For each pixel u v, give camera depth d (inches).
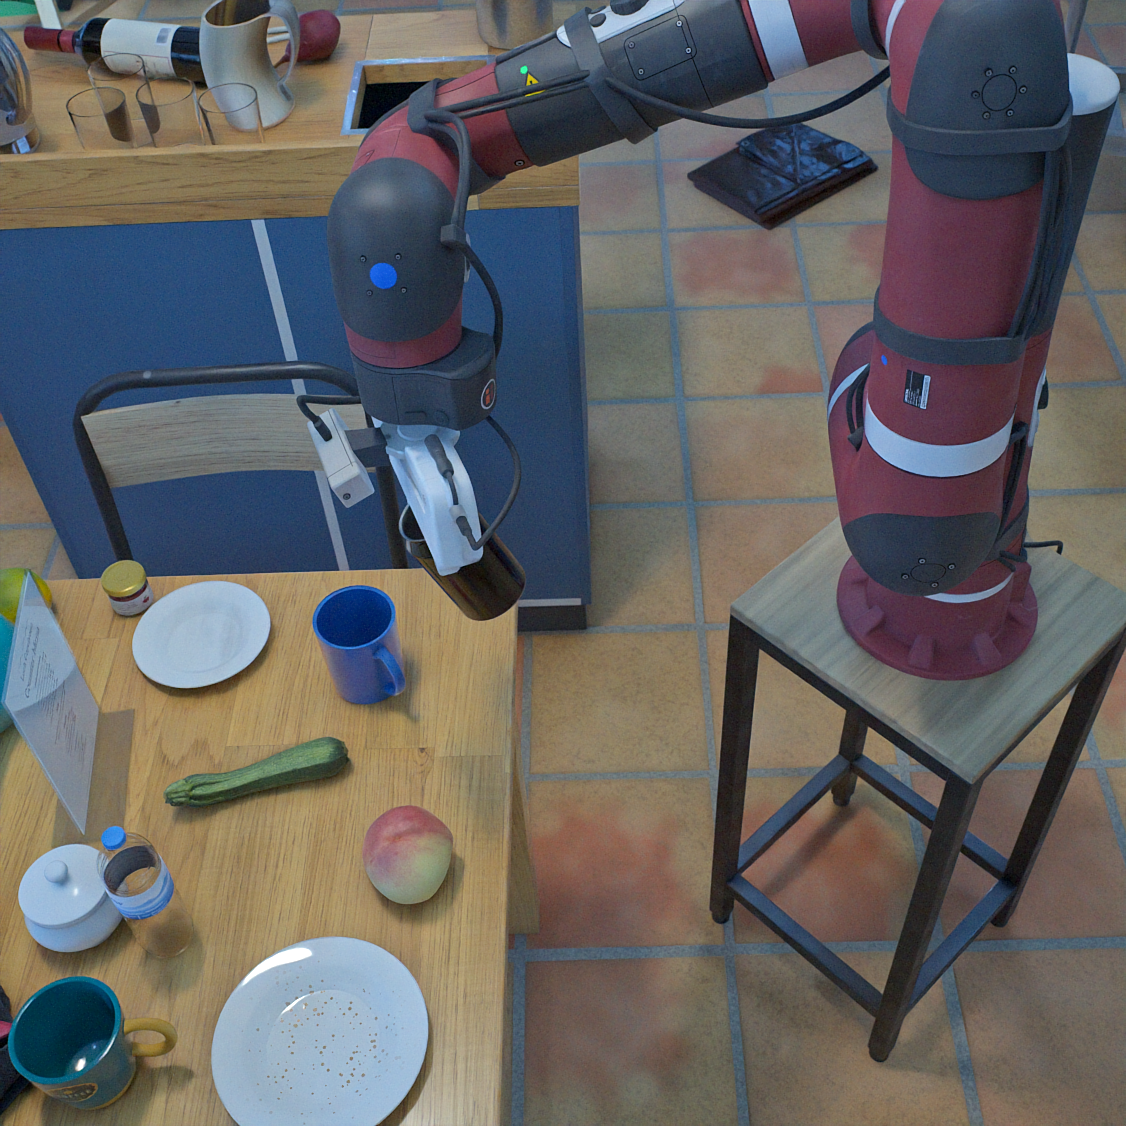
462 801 50.53
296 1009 45.16
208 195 67.51
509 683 54.17
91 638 56.87
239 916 47.76
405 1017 44.29
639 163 133.65
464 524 37.47
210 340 74.30
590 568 91.80
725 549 97.94
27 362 75.48
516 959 77.33
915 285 34.64
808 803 77.30
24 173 66.61
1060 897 78.17
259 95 71.41
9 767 52.60
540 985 76.11
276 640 56.29
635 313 117.24
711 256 122.41
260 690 54.55
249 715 53.73
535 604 90.86
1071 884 78.69
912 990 66.59
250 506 83.96
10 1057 41.01
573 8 79.97
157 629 56.30
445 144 38.52
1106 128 39.73
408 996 44.74
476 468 81.48
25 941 47.52
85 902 45.33
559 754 86.60
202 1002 45.66
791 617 57.06
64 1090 40.93
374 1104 42.40
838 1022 73.81
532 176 66.67
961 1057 72.27
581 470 81.58
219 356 75.13
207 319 73.24
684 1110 71.04
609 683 90.25
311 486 82.65
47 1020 43.06
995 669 54.40
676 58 36.72
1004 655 54.65
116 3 163.54
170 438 65.41
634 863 81.02
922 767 84.68
